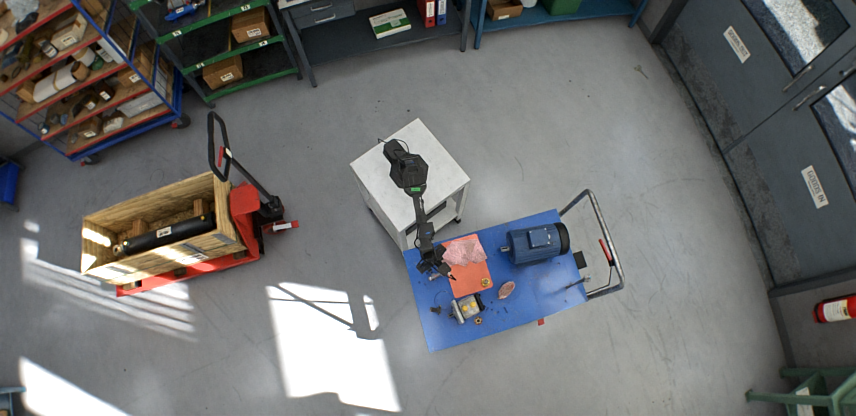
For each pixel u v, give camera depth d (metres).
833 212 1.877
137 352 2.453
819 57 1.707
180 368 2.428
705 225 2.714
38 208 2.831
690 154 2.909
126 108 2.567
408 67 3.161
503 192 2.810
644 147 2.925
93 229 2.218
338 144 2.944
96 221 2.227
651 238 2.690
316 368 2.448
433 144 2.138
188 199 2.421
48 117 2.370
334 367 2.451
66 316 2.520
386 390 2.405
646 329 2.487
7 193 2.687
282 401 2.377
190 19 2.246
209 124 1.627
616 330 2.493
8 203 2.857
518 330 2.513
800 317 2.181
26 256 2.680
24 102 2.072
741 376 2.337
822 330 1.970
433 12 2.882
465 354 2.472
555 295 1.832
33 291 2.578
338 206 2.791
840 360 1.803
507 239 1.806
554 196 2.798
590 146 2.925
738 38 2.344
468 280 1.858
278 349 2.484
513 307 1.818
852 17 1.372
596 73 3.150
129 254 2.325
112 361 2.423
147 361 2.435
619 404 2.335
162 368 2.423
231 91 2.985
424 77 3.126
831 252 1.935
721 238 2.679
